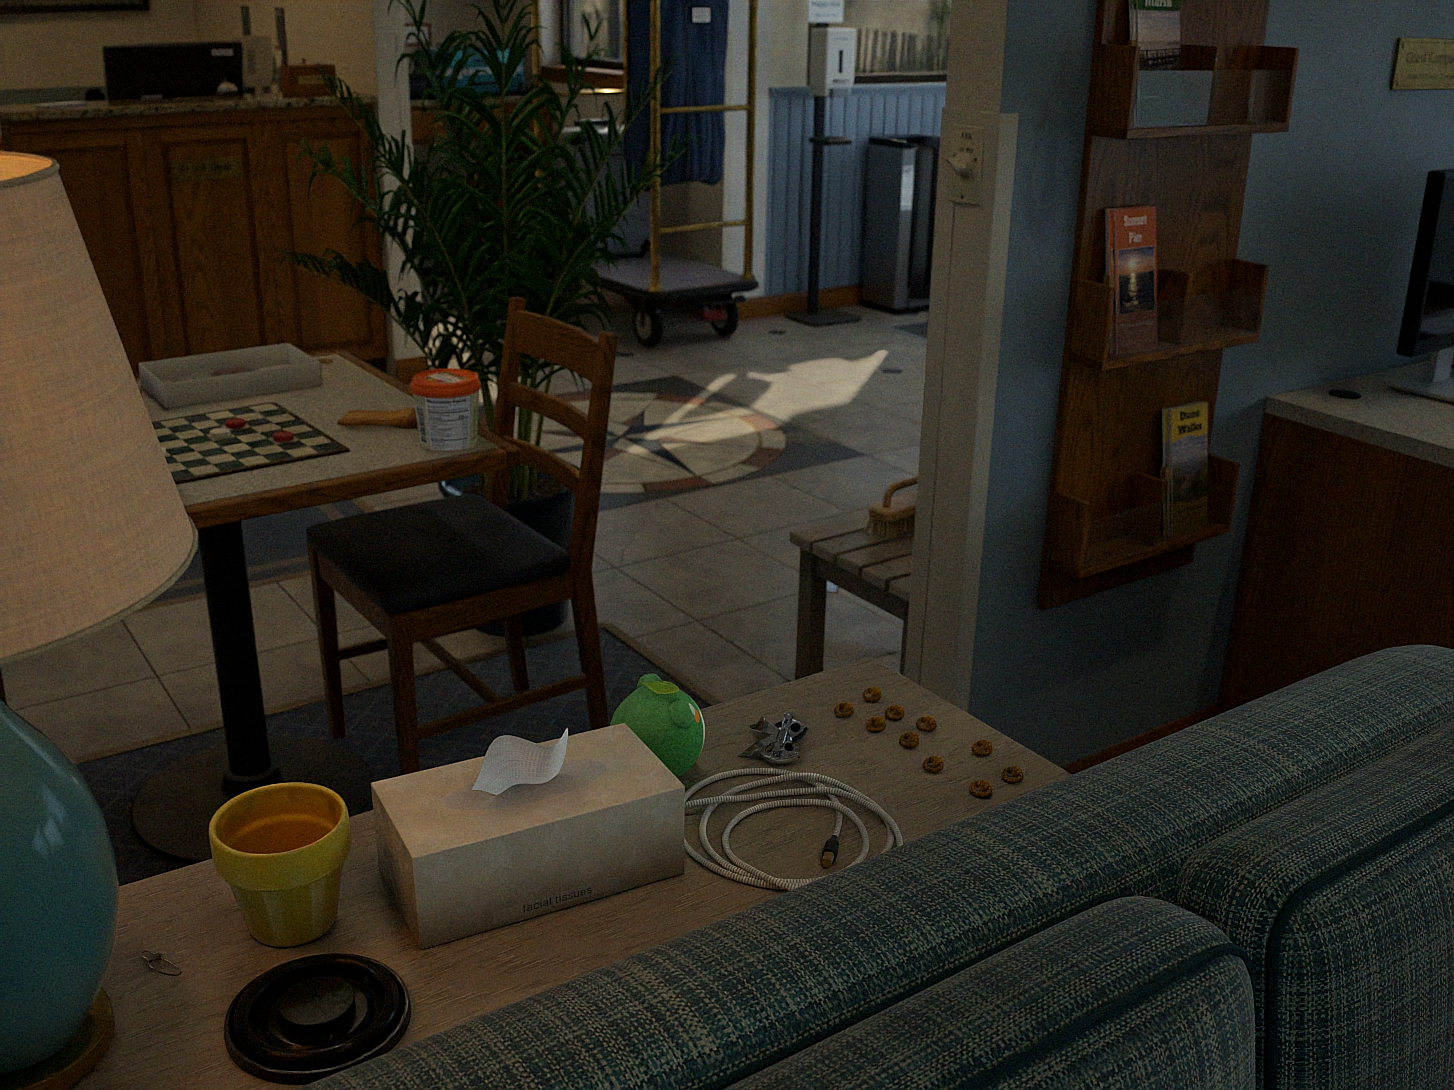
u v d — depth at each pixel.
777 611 3.529
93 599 0.743
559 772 1.142
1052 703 2.567
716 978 0.911
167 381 2.649
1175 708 2.809
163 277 4.876
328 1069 0.925
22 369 0.708
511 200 3.236
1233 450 2.646
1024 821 1.096
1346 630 2.602
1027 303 2.203
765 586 3.674
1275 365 2.639
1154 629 2.680
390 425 2.396
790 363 5.845
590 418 2.575
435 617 2.487
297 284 5.162
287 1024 0.958
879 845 1.201
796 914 0.981
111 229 4.731
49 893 0.844
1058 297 2.239
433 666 3.208
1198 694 2.842
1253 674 2.801
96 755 2.807
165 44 4.934
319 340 5.276
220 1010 0.989
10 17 6.381
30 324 0.714
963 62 2.085
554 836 1.081
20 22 6.411
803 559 2.795
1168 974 0.921
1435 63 2.630
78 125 4.553
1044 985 0.902
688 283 5.993
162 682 3.114
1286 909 1.003
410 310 3.008
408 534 2.662
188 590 3.588
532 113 2.903
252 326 5.114
